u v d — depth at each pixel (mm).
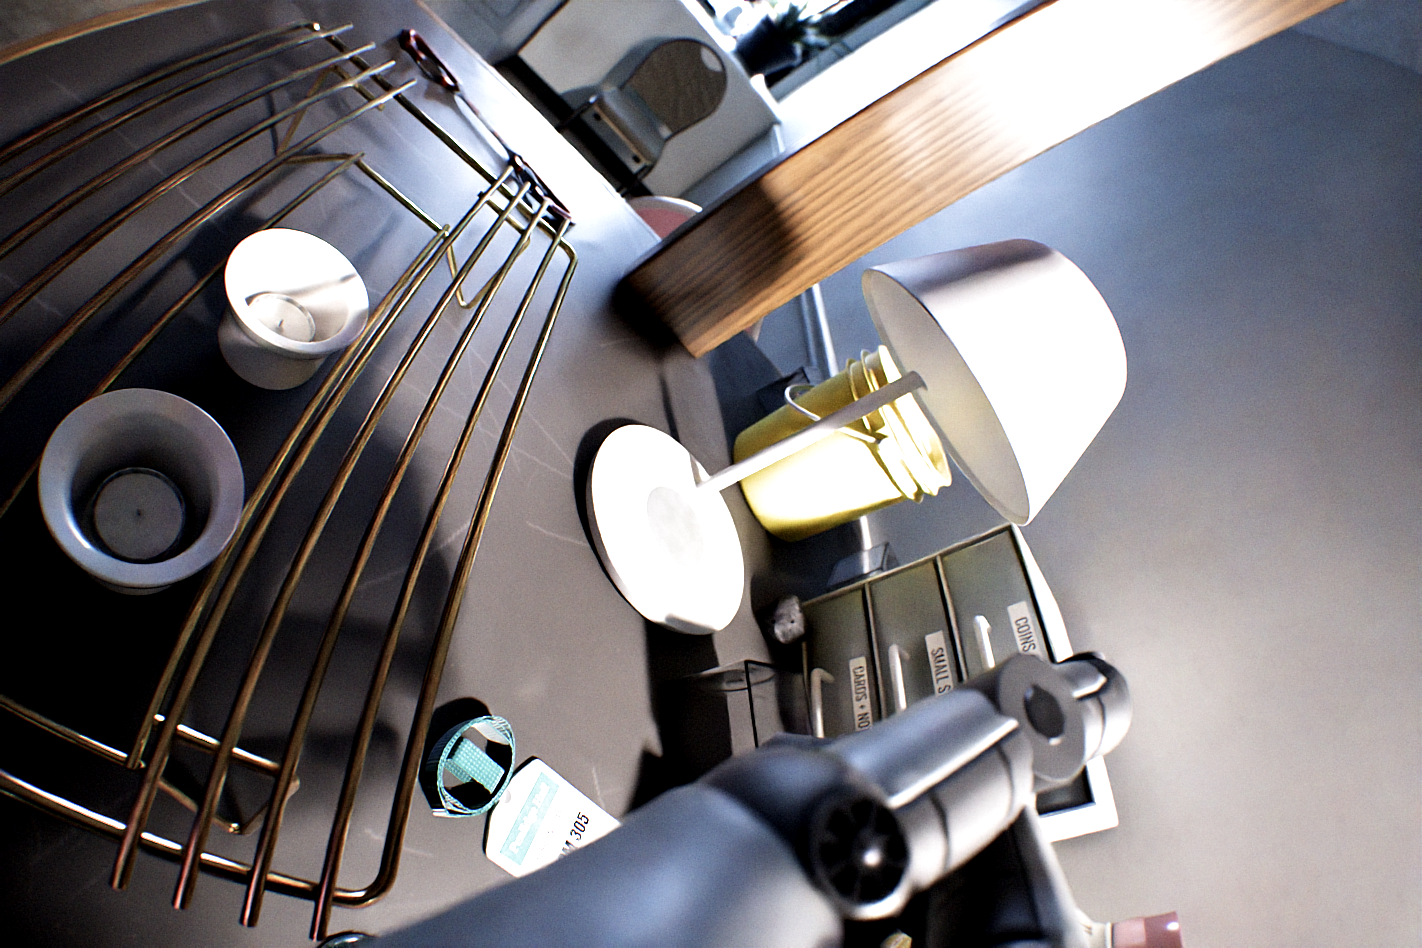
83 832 116
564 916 52
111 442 150
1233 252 719
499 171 515
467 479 347
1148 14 353
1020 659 110
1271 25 323
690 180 3102
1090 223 981
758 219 551
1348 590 417
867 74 2465
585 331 524
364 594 261
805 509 616
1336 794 334
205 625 121
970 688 110
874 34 2843
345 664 237
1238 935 327
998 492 381
